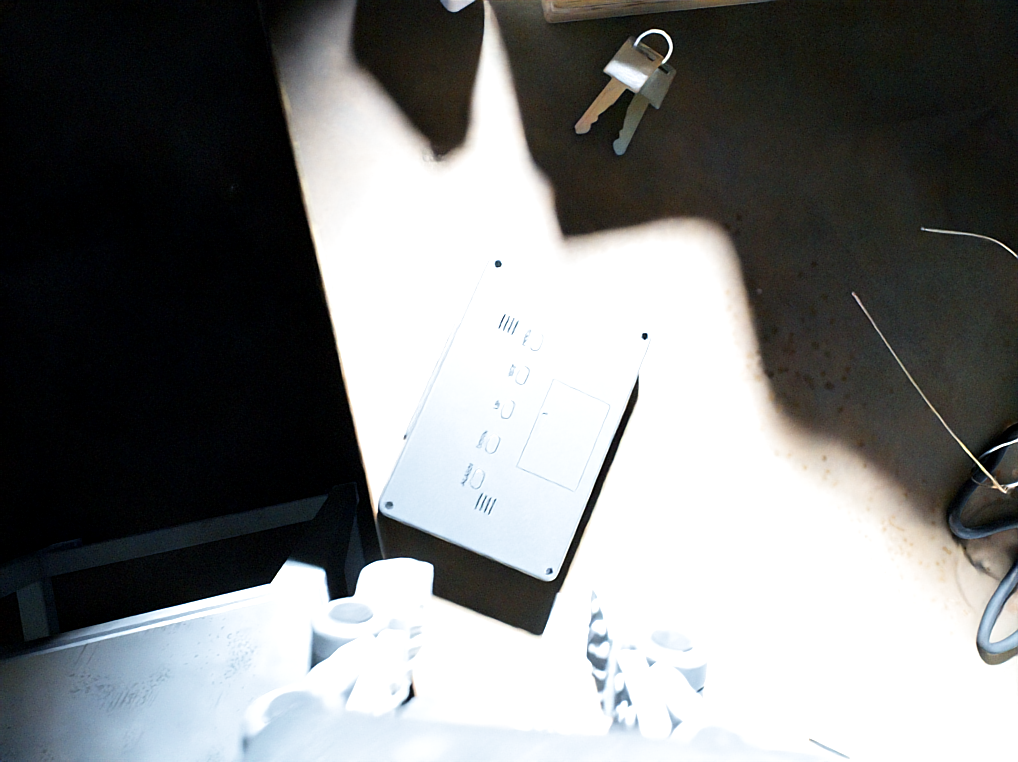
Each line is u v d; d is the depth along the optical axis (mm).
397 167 371
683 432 397
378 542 1224
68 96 1162
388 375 362
